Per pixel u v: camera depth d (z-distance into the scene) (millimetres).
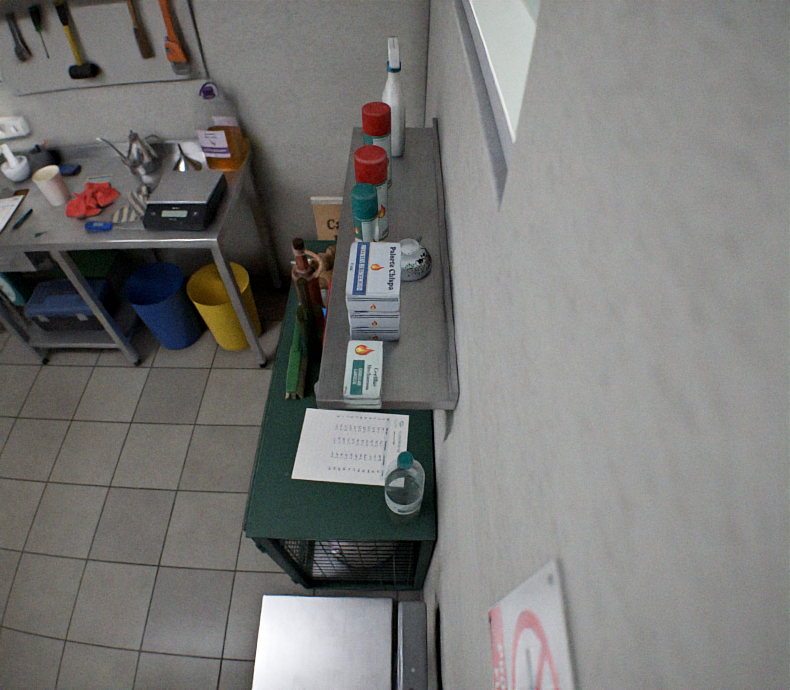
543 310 323
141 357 2472
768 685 104
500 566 444
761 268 121
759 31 113
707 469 143
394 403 793
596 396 234
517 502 386
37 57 1671
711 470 141
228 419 2260
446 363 835
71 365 2429
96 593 1757
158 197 1747
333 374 817
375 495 1202
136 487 2040
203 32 1675
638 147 189
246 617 1740
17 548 1838
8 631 1625
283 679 1551
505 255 441
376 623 1674
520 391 382
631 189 197
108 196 1847
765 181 118
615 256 213
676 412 163
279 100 1908
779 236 113
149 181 1939
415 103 1926
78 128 1962
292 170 2180
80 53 1682
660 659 161
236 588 1803
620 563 200
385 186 935
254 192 2202
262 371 2432
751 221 124
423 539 1138
